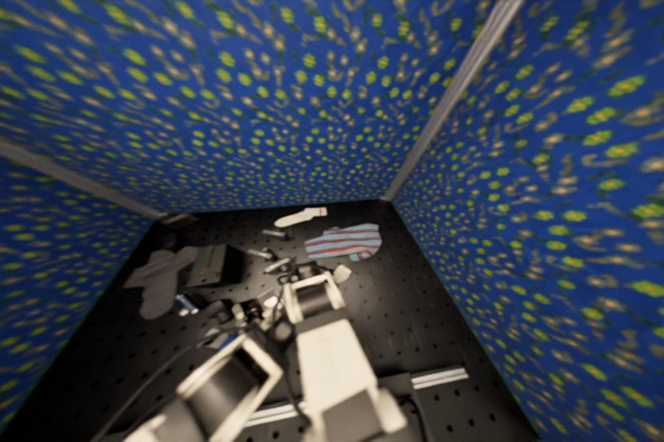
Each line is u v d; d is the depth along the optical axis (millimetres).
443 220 463
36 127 325
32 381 339
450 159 408
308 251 563
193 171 479
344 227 651
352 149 480
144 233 602
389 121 412
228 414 148
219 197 608
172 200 589
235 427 145
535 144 253
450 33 276
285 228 640
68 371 357
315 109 362
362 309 454
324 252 560
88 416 316
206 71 281
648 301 184
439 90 359
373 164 551
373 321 435
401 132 447
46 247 383
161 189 530
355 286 496
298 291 285
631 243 188
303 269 312
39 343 354
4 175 345
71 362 366
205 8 222
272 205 707
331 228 641
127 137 366
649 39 161
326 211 709
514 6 244
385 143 475
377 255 570
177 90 300
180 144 397
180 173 480
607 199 199
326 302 225
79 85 277
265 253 503
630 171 182
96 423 310
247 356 221
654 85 162
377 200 767
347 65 298
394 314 448
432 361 383
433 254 528
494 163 313
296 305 223
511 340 335
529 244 280
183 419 144
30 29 219
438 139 434
